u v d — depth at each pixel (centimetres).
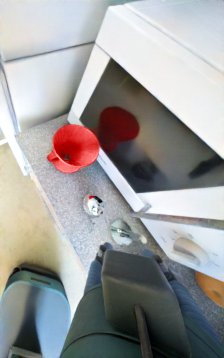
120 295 5.9
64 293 75.2
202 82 12.8
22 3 19.1
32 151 36.4
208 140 14.2
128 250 28.9
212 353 5.4
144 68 16.6
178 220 17.4
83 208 31.6
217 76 12.7
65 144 33.1
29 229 106.1
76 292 93.1
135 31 15.7
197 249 20.1
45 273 87.4
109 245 20.6
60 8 22.1
